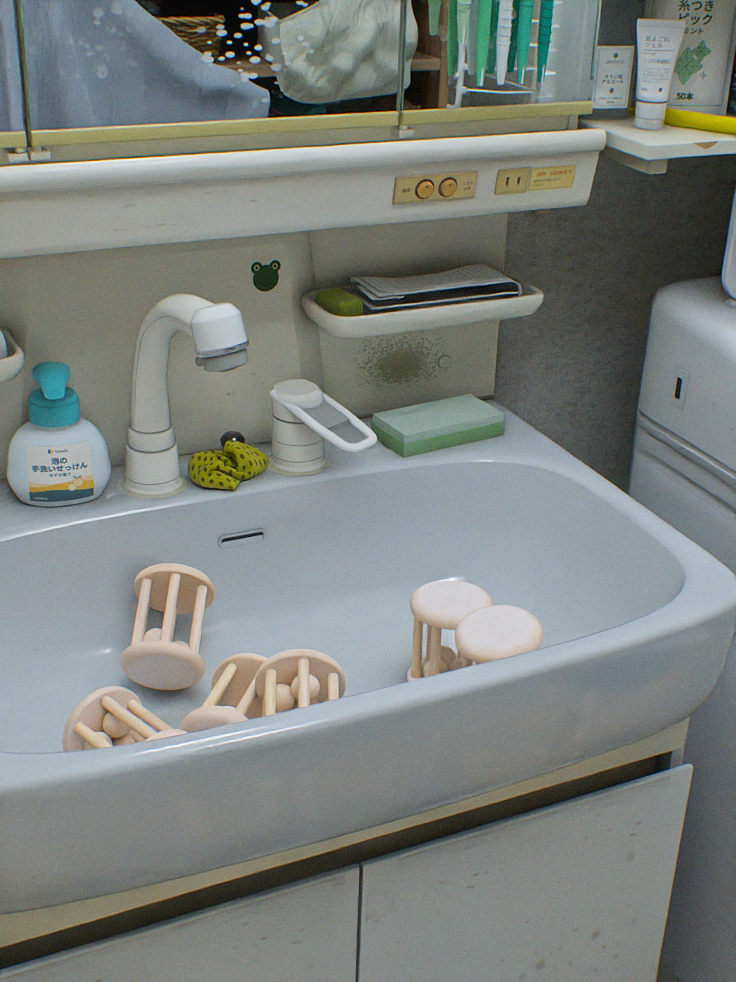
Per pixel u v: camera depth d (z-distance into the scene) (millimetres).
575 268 1595
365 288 1400
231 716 1120
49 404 1258
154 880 1032
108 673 1294
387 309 1413
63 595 1291
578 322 1632
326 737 1007
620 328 1664
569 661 1092
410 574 1444
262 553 1376
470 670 1068
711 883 1569
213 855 1032
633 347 1686
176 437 1403
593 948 1401
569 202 1348
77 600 1298
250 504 1356
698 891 1596
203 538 1344
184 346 1363
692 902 1611
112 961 1116
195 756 966
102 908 1091
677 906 1644
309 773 1018
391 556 1437
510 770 1132
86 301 1298
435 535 1450
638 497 1576
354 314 1375
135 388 1291
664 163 1323
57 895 998
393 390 1528
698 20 1360
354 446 1321
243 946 1175
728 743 1494
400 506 1429
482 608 1226
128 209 1147
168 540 1328
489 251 1505
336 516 1402
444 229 1467
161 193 1151
